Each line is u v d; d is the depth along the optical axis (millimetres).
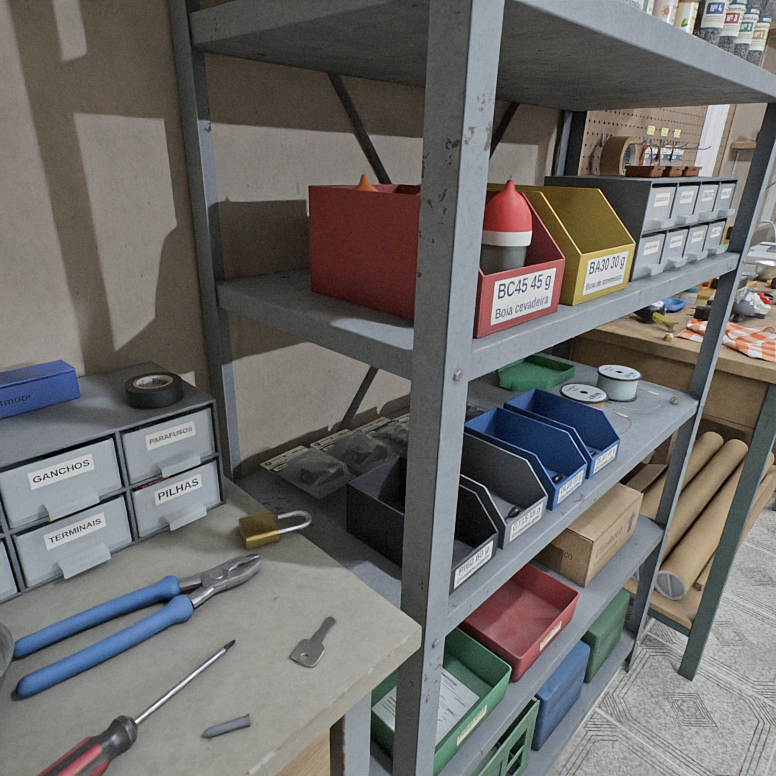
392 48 553
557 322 567
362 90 798
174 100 619
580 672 1183
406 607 557
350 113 787
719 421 1233
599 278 651
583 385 1065
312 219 619
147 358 683
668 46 562
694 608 1422
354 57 610
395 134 868
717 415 1233
